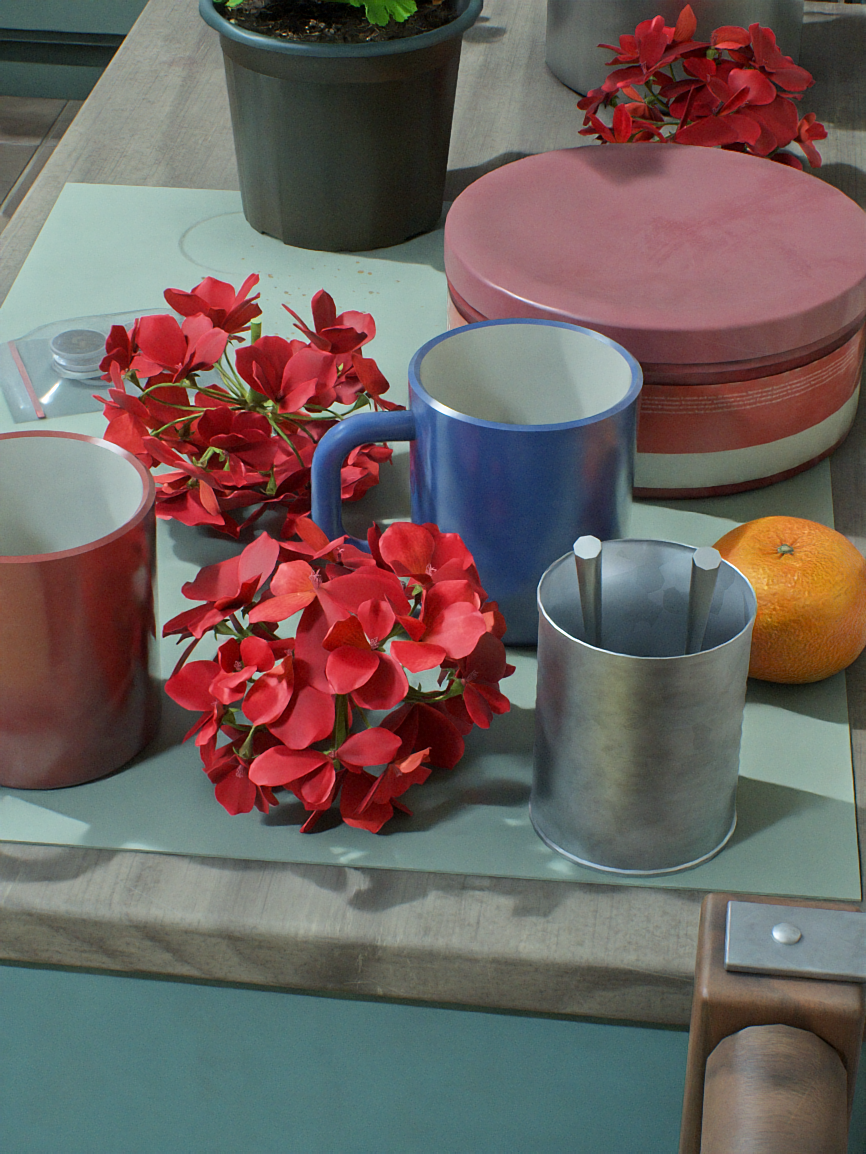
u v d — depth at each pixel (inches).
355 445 34.78
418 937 30.64
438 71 45.02
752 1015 26.41
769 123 46.39
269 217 46.42
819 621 33.88
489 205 40.80
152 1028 32.51
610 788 30.91
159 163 49.61
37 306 44.33
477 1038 31.88
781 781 33.20
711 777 31.14
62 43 131.72
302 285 45.13
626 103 51.90
